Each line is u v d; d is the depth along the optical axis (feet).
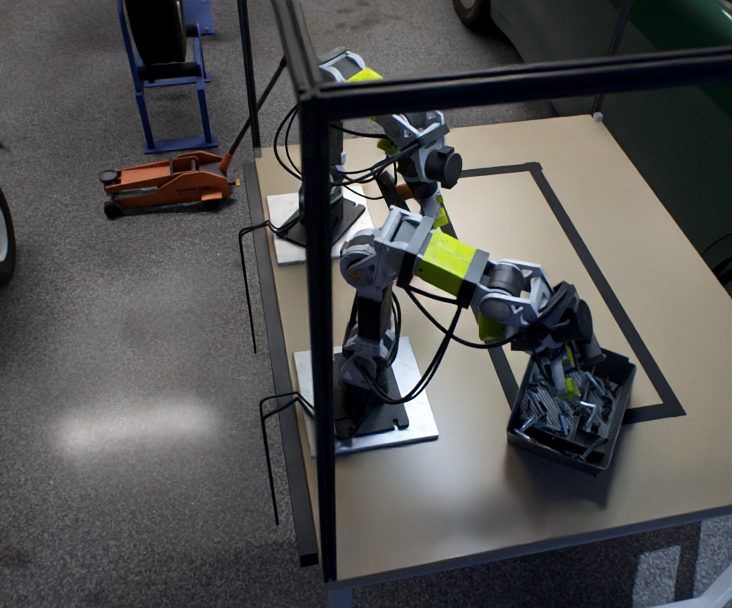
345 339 3.977
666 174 7.507
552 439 4.066
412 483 3.964
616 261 5.171
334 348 4.545
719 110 6.533
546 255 5.200
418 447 4.117
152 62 9.785
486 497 3.916
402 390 4.337
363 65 4.350
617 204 5.599
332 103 1.649
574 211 5.534
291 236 5.191
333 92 1.651
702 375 4.498
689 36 6.912
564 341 3.364
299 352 4.518
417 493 3.924
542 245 5.271
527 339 3.366
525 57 10.977
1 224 8.594
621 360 4.302
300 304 4.839
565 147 6.091
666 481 4.000
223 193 9.632
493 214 5.494
